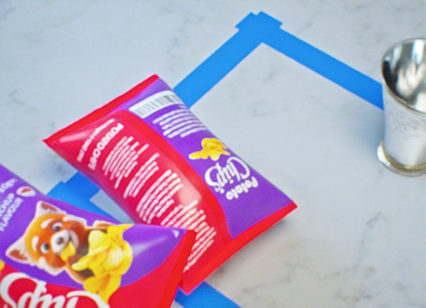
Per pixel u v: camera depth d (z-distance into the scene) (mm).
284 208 665
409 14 848
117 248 574
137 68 795
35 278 572
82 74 788
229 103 771
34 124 751
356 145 744
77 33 821
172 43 816
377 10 850
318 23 837
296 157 735
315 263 671
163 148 633
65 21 831
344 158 735
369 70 800
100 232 581
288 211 664
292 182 718
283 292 654
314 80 790
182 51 809
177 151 632
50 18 833
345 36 827
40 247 575
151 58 803
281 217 660
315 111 767
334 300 651
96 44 812
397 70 697
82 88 778
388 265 671
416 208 705
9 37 816
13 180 614
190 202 618
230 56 806
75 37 818
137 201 632
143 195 627
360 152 740
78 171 671
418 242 685
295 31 829
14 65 793
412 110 644
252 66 799
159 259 584
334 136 750
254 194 644
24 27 824
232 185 633
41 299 572
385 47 819
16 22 828
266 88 783
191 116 666
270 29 830
